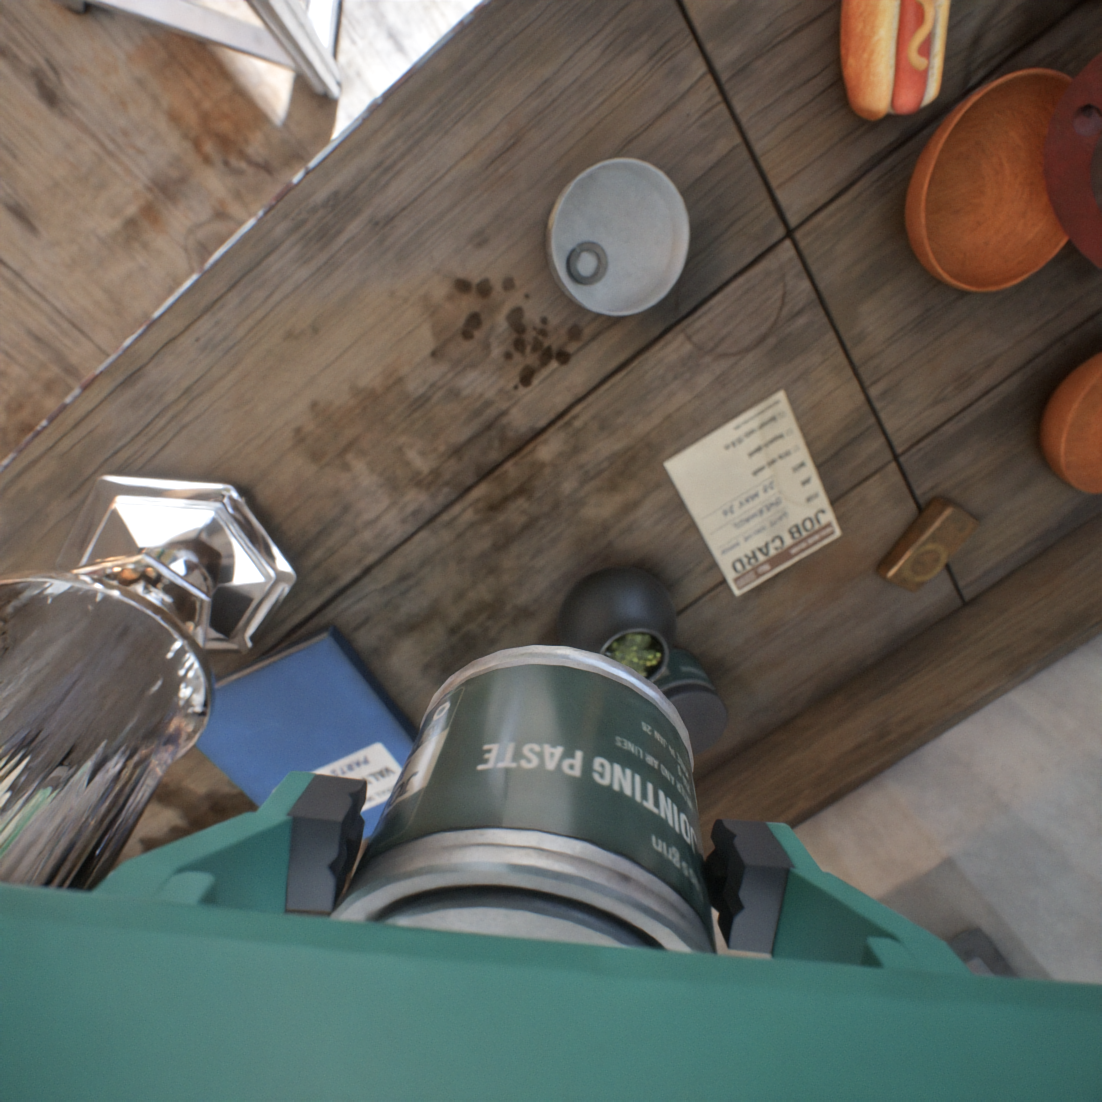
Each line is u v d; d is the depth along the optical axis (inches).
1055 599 20.57
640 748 4.81
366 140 13.38
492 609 19.27
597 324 15.96
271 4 25.47
